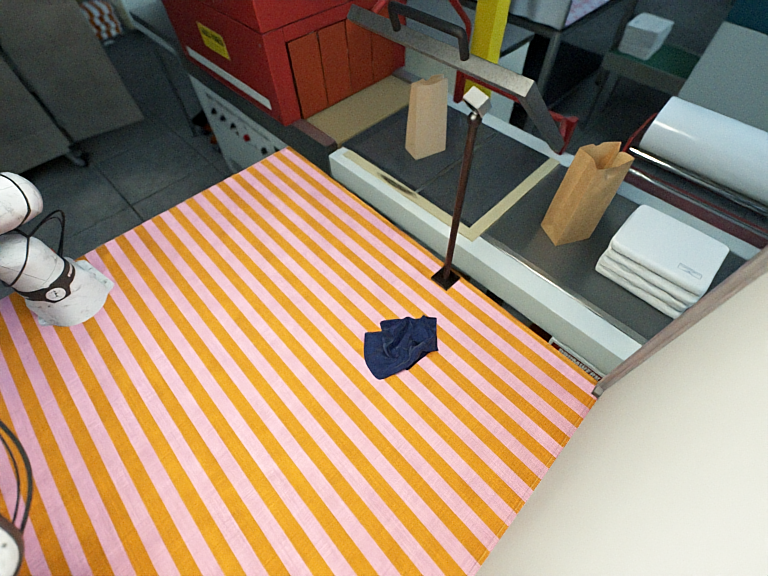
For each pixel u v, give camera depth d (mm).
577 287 1118
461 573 698
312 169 1344
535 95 928
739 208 2514
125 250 1131
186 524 739
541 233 1319
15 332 974
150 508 754
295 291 1049
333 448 820
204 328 983
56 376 908
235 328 983
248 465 799
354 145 1499
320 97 1573
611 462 490
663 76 2418
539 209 1301
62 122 2444
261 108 1597
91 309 995
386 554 714
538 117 1026
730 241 1230
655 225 1085
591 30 4057
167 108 3160
